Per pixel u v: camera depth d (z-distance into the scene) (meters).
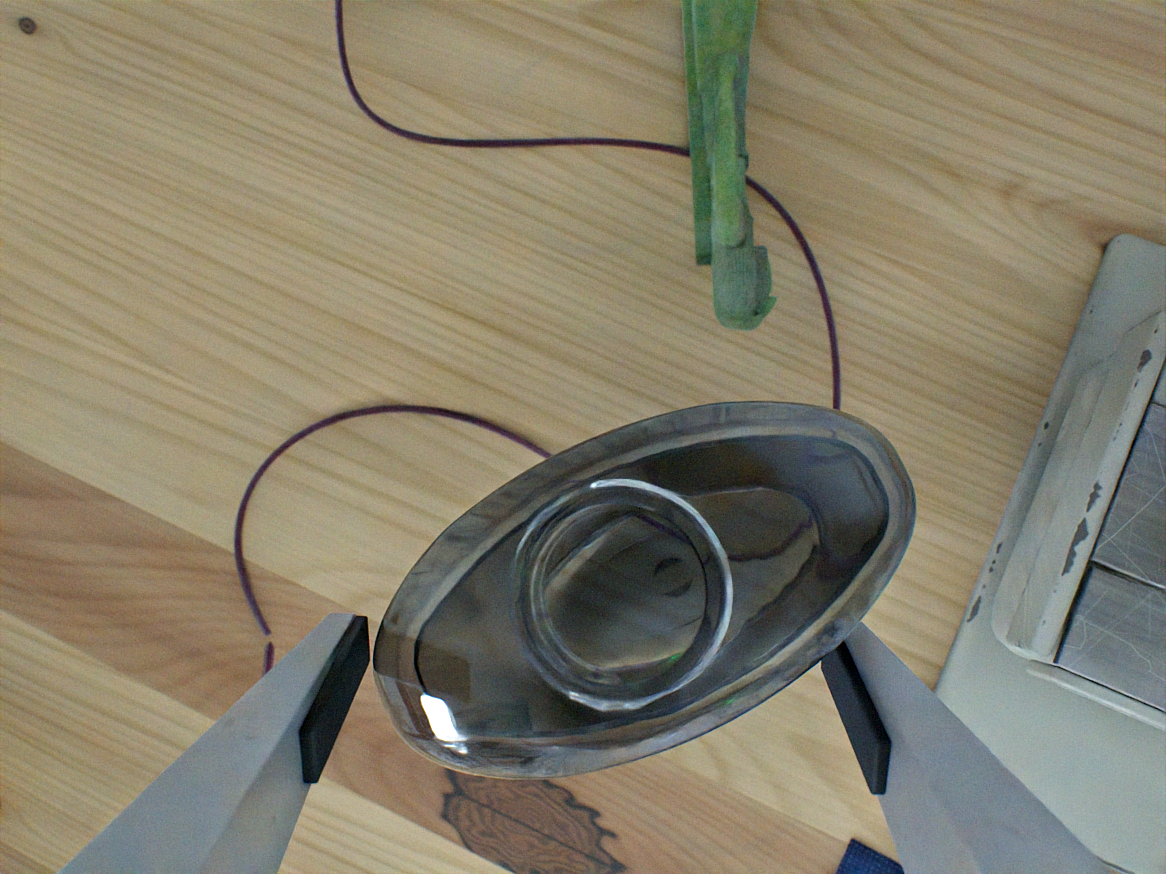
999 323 0.301
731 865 0.289
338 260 0.331
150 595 0.324
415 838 0.302
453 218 0.328
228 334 0.333
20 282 0.346
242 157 0.341
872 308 0.306
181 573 0.324
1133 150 0.302
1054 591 0.219
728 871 0.289
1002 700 0.273
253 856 0.112
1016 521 0.279
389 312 0.326
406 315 0.326
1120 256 0.285
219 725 0.124
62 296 0.343
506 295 0.322
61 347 0.340
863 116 0.315
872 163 0.312
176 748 0.316
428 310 0.325
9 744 0.323
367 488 0.319
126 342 0.337
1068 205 0.303
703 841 0.291
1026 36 0.312
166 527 0.326
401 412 0.320
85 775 0.318
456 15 0.338
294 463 0.324
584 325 0.317
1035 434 0.286
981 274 0.303
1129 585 0.216
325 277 0.331
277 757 0.120
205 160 0.343
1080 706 0.270
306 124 0.340
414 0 0.341
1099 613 0.216
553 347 0.318
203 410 0.330
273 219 0.337
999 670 0.274
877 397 0.302
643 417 0.311
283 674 0.138
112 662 0.322
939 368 0.301
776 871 0.287
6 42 0.361
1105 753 0.267
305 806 0.308
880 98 0.315
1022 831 0.104
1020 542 0.257
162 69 0.350
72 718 0.322
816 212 0.313
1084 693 0.215
